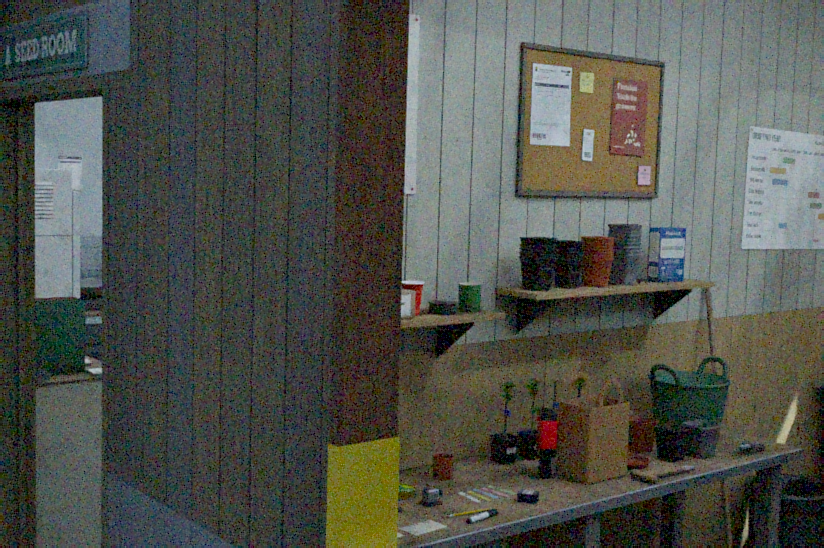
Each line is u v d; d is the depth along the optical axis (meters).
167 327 2.870
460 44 3.689
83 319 4.609
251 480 2.540
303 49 2.300
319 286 2.283
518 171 3.899
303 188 2.319
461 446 3.864
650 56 4.330
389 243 2.264
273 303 2.433
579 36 4.058
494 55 3.793
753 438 4.285
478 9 3.727
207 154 2.656
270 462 2.468
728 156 4.725
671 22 4.395
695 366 4.711
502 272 3.914
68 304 4.561
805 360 5.280
